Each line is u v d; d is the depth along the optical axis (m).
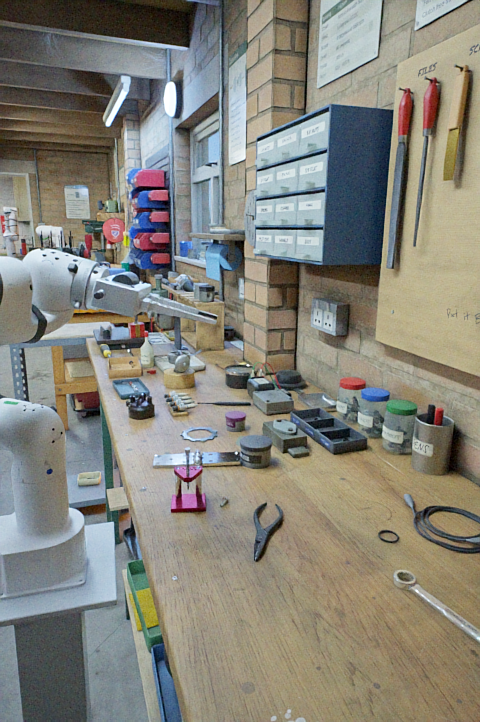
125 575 1.796
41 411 0.772
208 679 0.560
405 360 1.181
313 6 1.463
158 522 0.851
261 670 0.571
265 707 0.529
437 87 0.971
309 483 0.987
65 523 0.822
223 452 1.096
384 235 1.167
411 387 1.167
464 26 0.953
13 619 0.743
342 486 0.977
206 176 2.921
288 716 0.519
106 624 1.826
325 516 0.875
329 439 1.185
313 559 0.761
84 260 0.776
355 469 1.047
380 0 1.168
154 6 2.605
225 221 2.348
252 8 1.598
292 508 0.898
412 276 1.085
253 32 1.604
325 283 1.508
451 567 0.749
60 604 0.769
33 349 5.868
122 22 2.578
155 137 3.726
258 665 0.578
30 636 0.820
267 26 1.512
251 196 1.692
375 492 0.957
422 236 1.047
